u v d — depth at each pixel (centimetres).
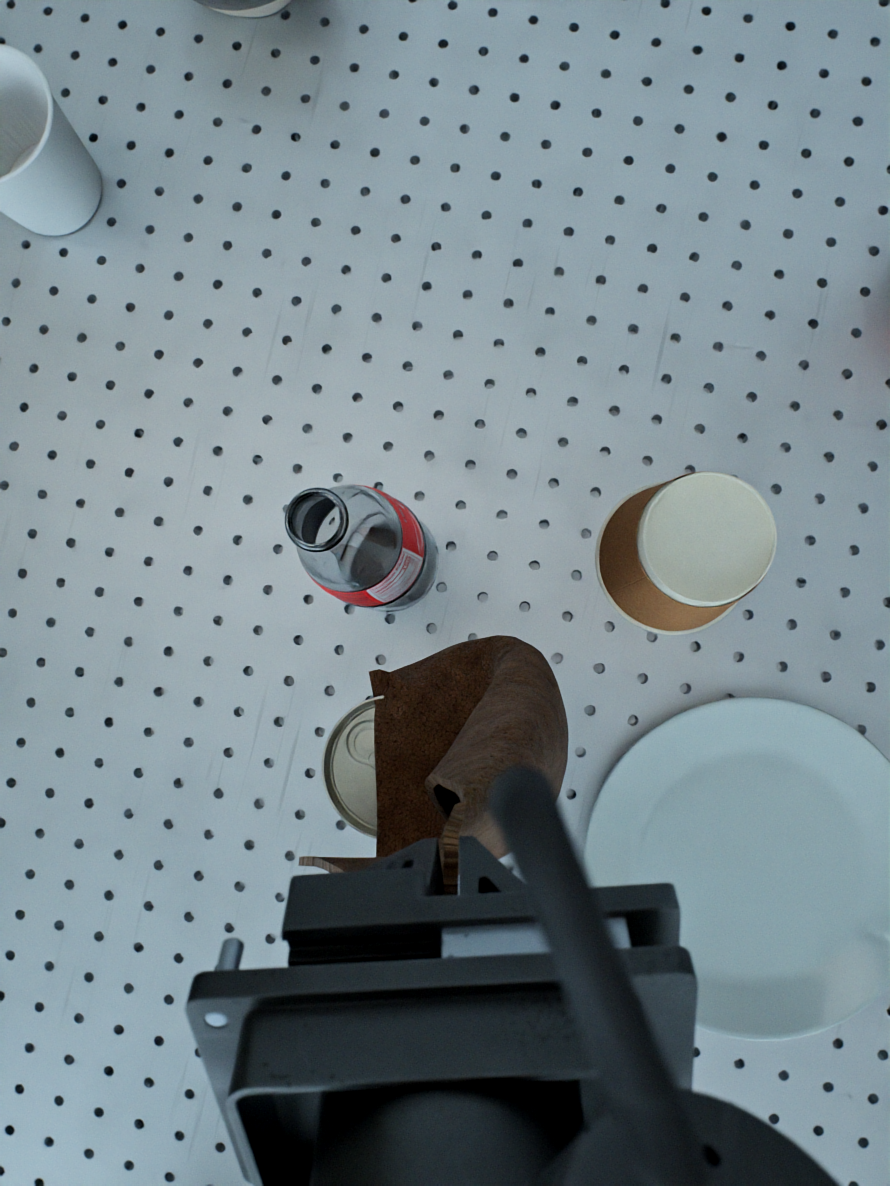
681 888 57.0
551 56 60.9
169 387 61.6
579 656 58.8
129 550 61.2
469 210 60.8
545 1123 19.3
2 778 61.0
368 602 49.3
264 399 61.1
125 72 62.9
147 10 63.0
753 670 58.0
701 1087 57.0
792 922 56.5
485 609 59.4
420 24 61.7
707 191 59.8
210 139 62.3
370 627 59.8
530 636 59.1
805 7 59.9
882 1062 56.3
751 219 59.5
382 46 61.8
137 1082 59.4
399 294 60.8
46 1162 59.6
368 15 61.9
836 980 55.7
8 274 62.8
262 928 59.3
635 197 60.1
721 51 60.2
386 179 61.3
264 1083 19.4
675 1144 8.6
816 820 56.7
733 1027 55.5
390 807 46.9
